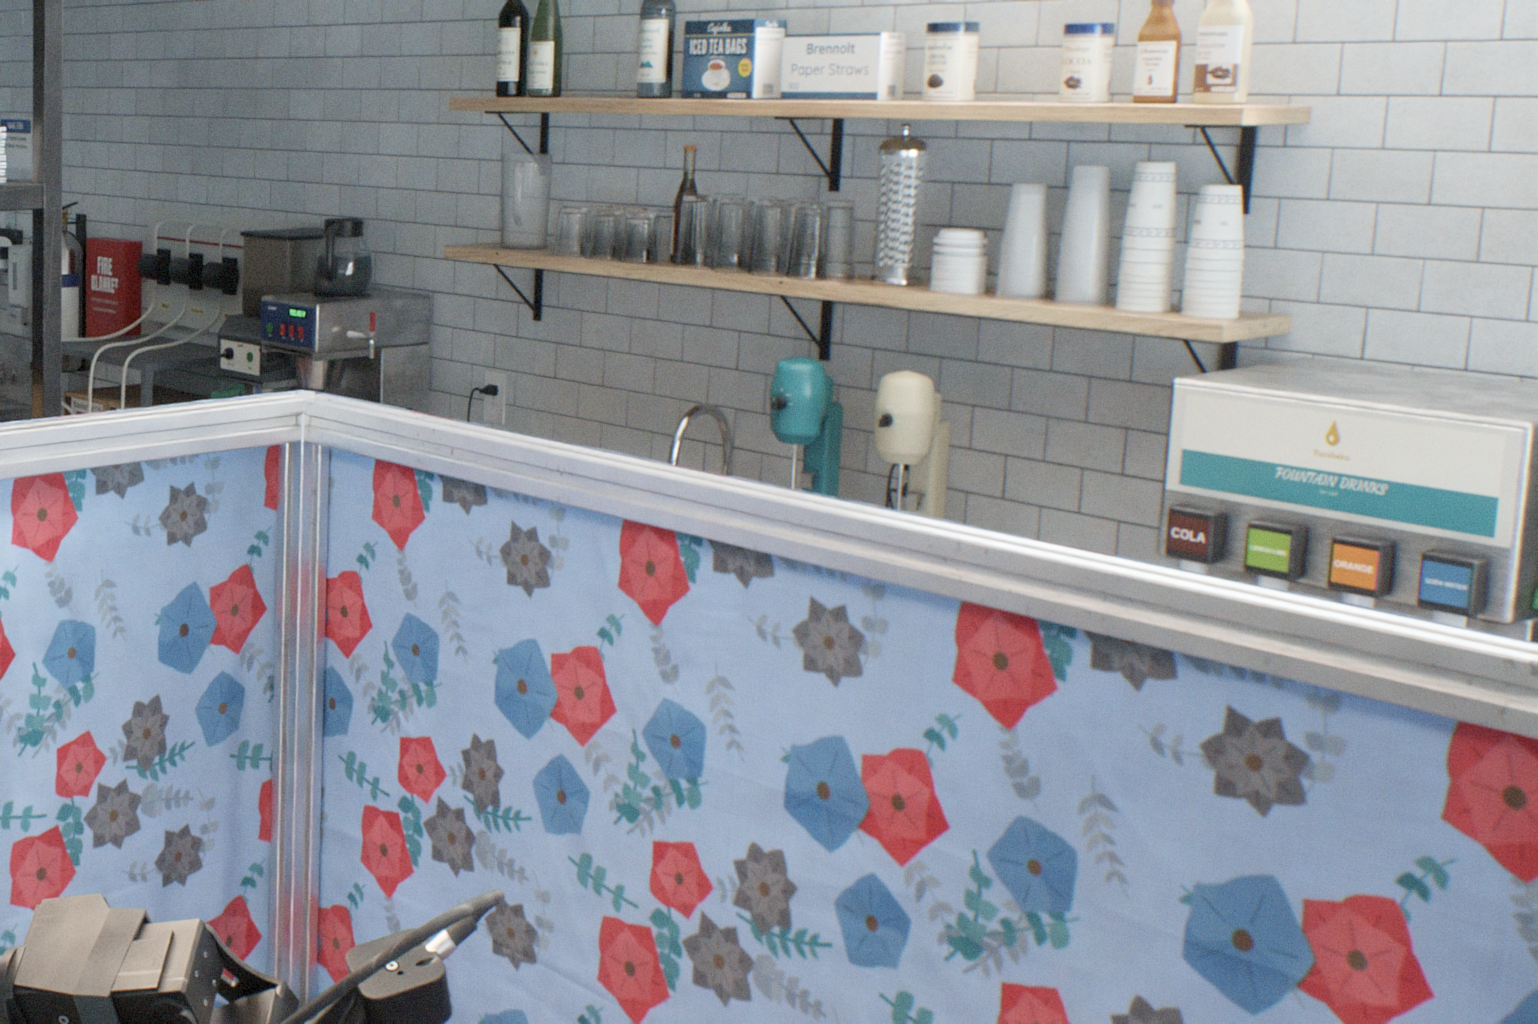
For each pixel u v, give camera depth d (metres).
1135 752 1.364
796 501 1.541
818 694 1.583
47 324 3.394
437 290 5.199
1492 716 1.139
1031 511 3.840
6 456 1.852
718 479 1.626
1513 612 2.765
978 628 1.456
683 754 1.700
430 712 1.970
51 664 1.954
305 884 2.130
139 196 6.329
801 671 1.595
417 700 1.983
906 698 1.513
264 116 5.760
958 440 3.961
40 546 1.929
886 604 1.523
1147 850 1.360
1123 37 3.621
